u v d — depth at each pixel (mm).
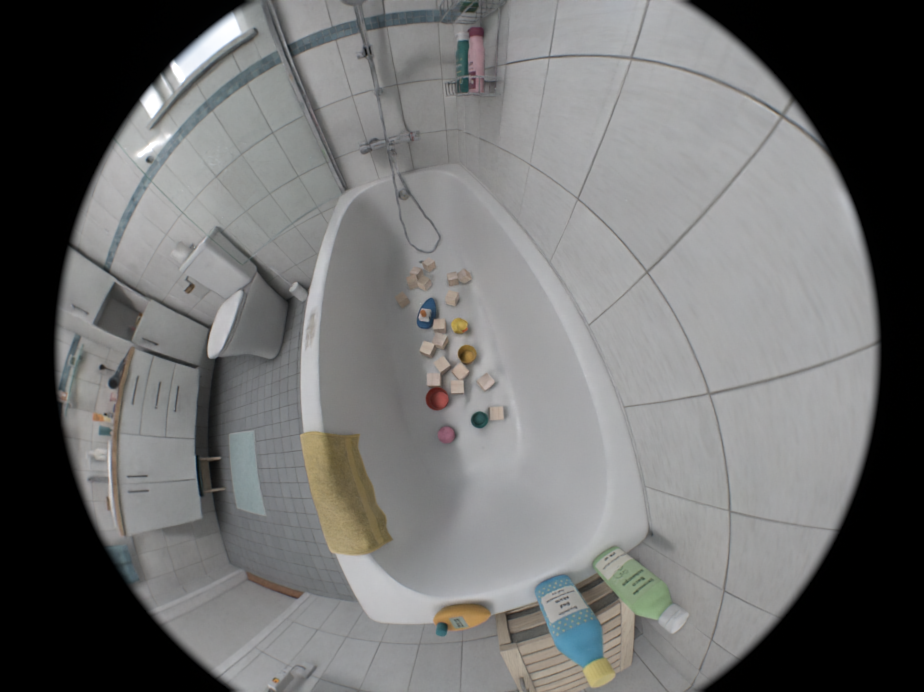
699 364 142
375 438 483
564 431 434
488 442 663
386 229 902
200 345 704
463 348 764
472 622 138
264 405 844
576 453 375
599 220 239
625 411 300
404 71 256
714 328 114
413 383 749
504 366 755
